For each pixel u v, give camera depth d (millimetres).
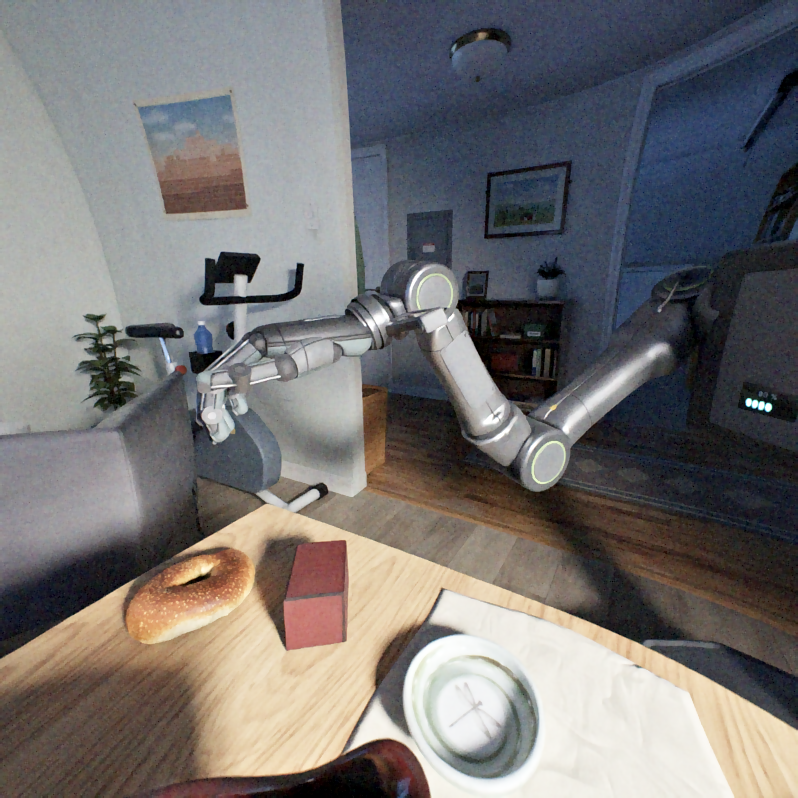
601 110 2796
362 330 456
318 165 1805
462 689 331
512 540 1787
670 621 1409
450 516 1962
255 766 305
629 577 1584
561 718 326
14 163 2473
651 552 1725
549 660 365
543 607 420
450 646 354
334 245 1857
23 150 2496
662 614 1432
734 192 4832
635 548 1746
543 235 3104
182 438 1505
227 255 1631
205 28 1929
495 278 3345
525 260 3203
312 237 1907
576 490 2200
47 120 2563
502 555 1693
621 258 2897
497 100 2858
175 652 384
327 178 1797
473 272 3322
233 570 437
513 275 3271
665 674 365
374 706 329
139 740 331
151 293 2602
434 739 299
